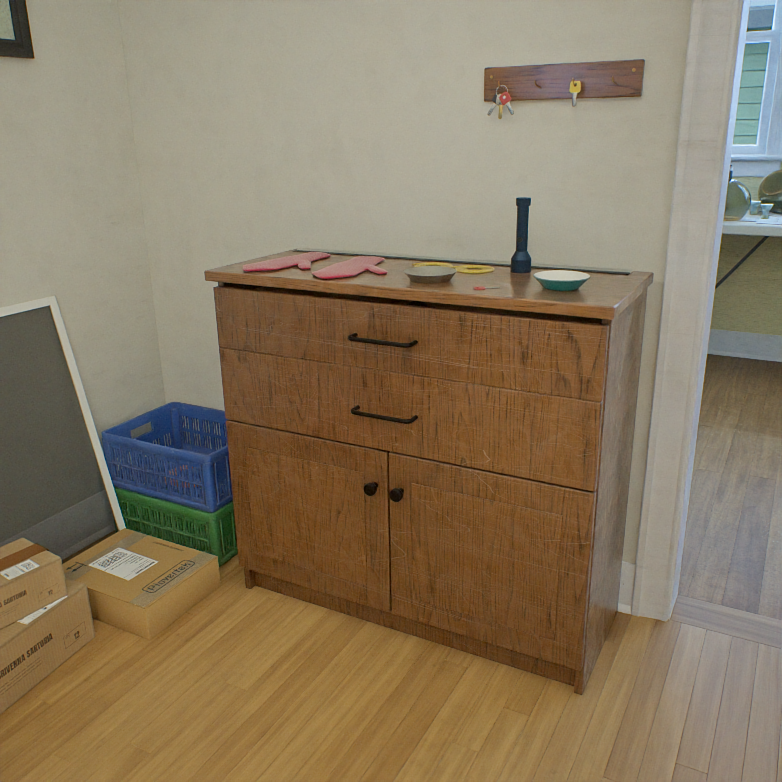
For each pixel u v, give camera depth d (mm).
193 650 1789
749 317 3899
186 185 2182
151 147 2201
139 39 2108
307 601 1963
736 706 1588
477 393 1507
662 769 1436
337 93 1875
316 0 1829
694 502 2448
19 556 1719
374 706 1606
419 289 1489
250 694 1646
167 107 2132
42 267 2014
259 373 1759
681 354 1658
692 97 1496
